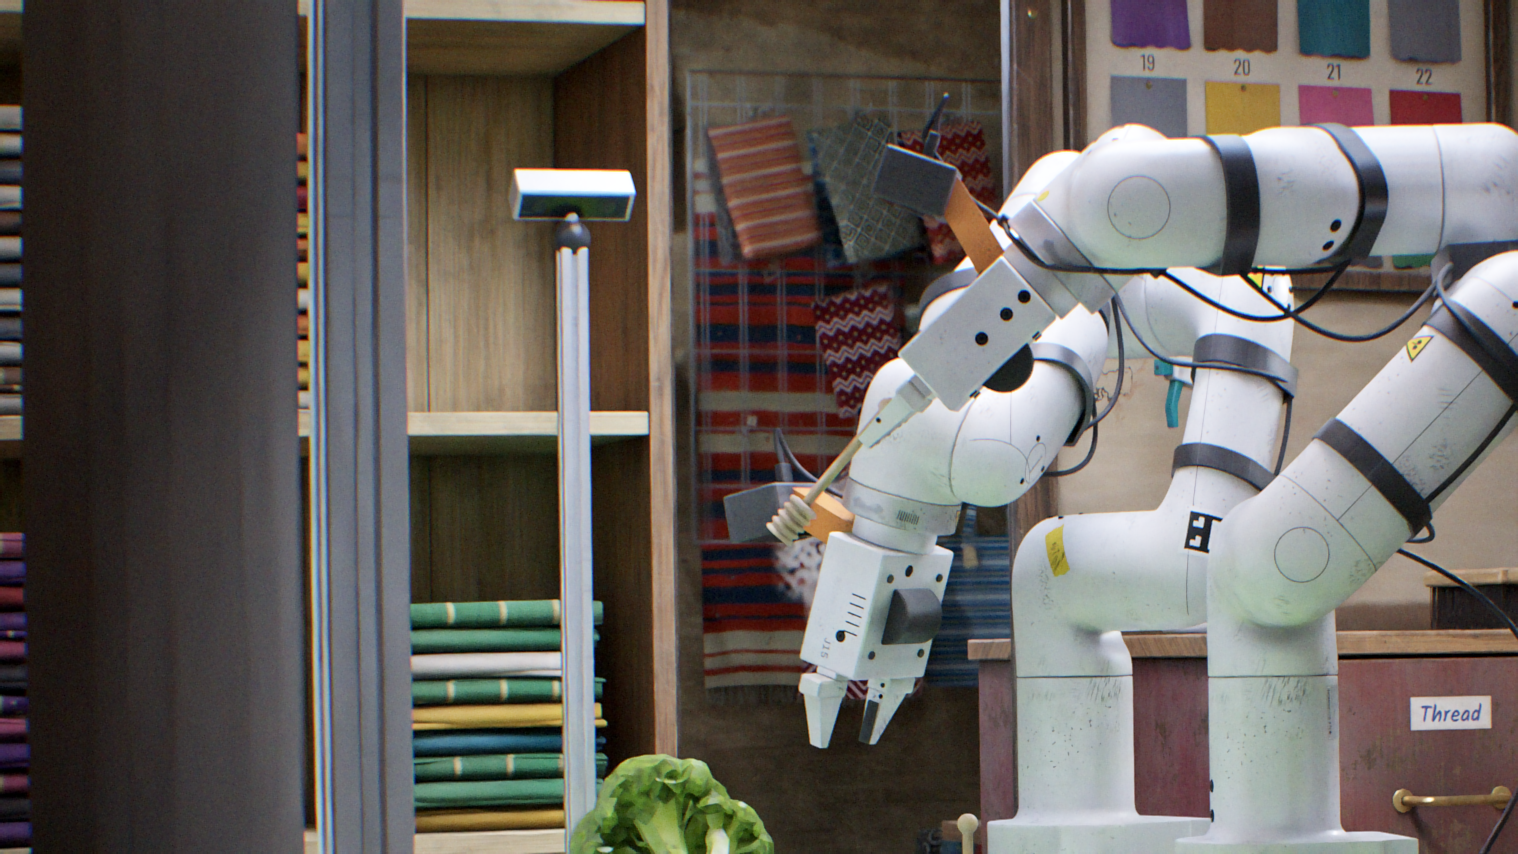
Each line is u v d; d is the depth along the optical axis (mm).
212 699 2075
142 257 2233
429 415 3351
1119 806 2691
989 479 2535
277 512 1830
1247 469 2632
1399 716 3672
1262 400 2648
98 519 2414
